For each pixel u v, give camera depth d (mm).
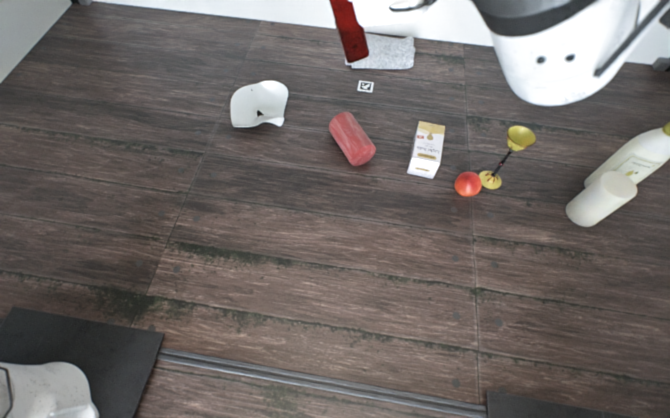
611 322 683
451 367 639
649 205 816
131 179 830
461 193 802
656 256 753
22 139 885
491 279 722
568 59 255
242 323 672
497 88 1002
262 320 675
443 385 624
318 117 937
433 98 978
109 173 838
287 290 705
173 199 805
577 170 863
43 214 781
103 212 786
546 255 750
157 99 961
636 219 797
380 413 602
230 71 1020
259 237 761
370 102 967
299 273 722
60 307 682
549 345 660
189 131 906
